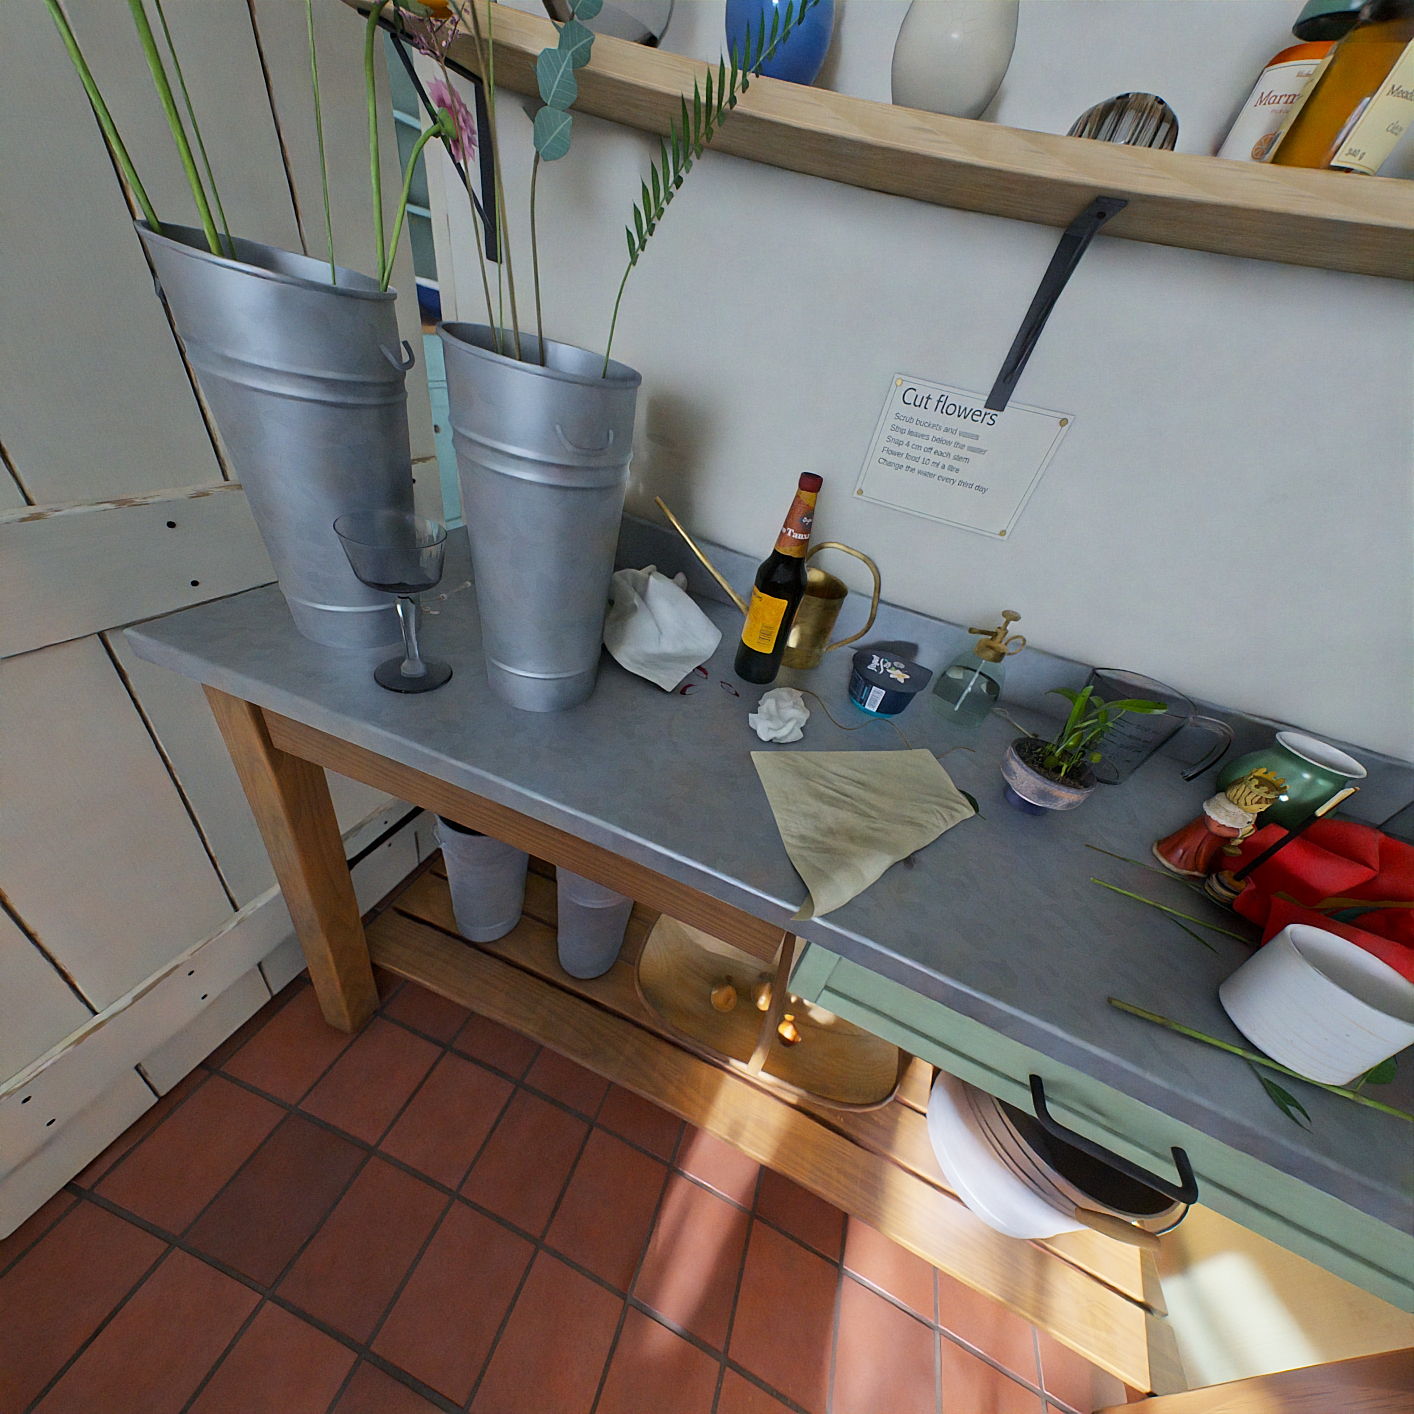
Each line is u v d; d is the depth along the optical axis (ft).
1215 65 1.869
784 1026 3.459
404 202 1.683
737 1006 3.685
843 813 1.982
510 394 1.434
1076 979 1.667
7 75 1.675
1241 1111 1.482
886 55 2.055
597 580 1.859
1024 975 1.636
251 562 2.511
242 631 2.102
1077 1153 3.351
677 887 1.977
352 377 1.677
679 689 2.398
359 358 1.673
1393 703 2.515
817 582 2.841
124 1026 2.841
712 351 2.633
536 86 2.215
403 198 1.679
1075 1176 3.315
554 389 1.435
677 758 2.039
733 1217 3.368
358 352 1.665
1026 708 2.930
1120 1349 2.974
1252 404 2.184
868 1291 3.276
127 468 2.121
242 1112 3.324
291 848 2.665
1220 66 1.867
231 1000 3.443
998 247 2.179
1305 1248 1.705
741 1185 3.482
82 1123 2.948
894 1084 3.211
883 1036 1.892
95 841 2.474
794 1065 3.439
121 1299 2.796
